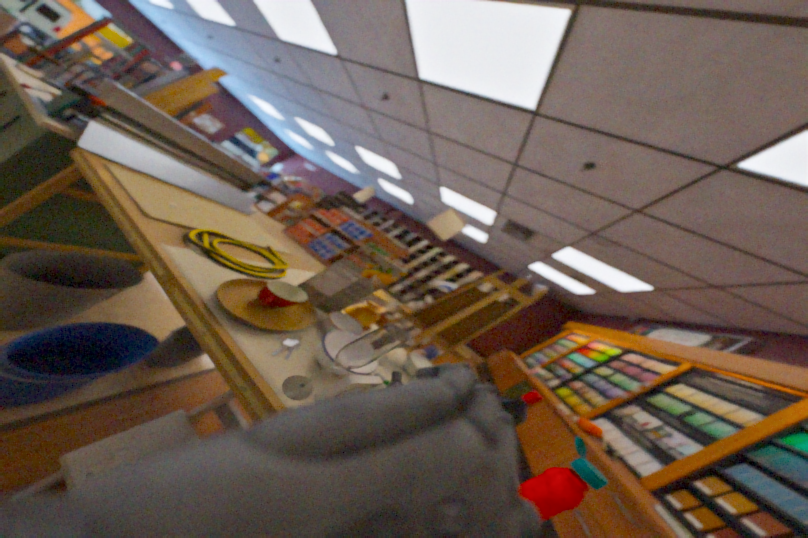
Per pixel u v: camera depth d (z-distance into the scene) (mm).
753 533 976
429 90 1938
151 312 1130
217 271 531
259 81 4383
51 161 722
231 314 400
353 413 63
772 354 1875
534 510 94
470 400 99
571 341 3847
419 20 1452
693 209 1483
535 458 1618
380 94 2409
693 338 2446
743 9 760
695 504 1172
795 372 1383
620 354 2701
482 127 1954
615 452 1511
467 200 3531
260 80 4292
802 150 966
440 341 1385
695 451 1396
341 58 2259
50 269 828
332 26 1947
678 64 956
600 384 2416
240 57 3857
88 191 838
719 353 1815
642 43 965
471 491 58
